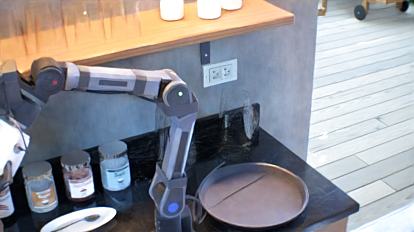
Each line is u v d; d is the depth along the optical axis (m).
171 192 1.313
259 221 1.471
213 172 1.640
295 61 1.912
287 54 1.882
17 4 1.385
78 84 1.121
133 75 1.172
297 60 1.914
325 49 4.953
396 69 4.562
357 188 3.124
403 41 5.134
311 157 3.414
